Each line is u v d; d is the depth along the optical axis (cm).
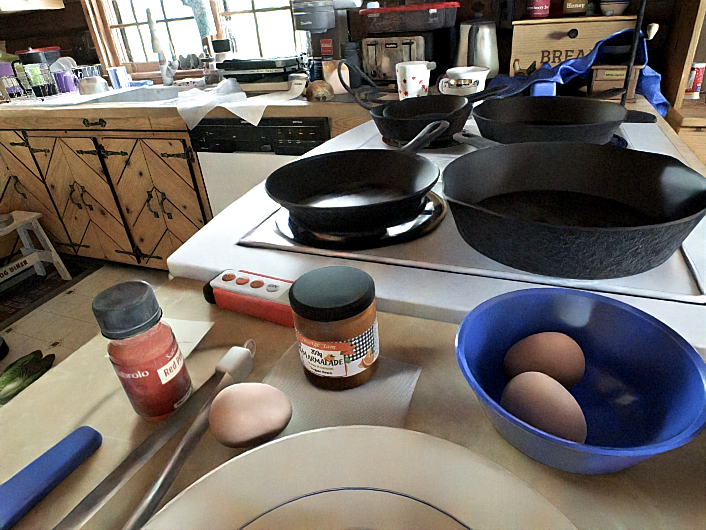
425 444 27.1
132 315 28.5
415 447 27.0
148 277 237.4
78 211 222.9
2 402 162.2
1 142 218.9
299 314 31.3
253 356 38.6
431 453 26.6
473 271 45.0
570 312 33.3
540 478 26.9
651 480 26.1
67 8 240.1
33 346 191.1
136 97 234.9
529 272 40.5
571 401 26.4
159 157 184.1
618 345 31.4
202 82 218.8
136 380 30.4
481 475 25.1
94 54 249.6
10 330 203.1
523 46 147.1
